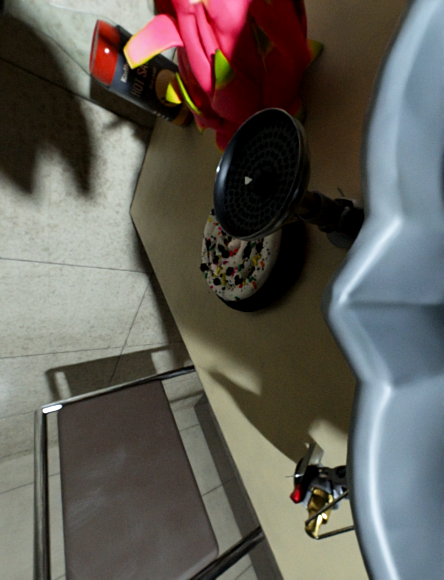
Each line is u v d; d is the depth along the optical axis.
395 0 0.139
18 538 0.827
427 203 0.056
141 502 0.436
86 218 0.472
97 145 0.403
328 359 0.161
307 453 0.156
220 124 0.179
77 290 0.571
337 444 0.154
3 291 0.496
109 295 0.623
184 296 0.306
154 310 0.736
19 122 0.345
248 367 0.216
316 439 0.165
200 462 1.265
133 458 0.481
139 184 0.447
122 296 0.644
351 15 0.158
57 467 0.999
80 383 0.818
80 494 0.419
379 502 0.051
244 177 0.107
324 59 0.172
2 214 0.409
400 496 0.054
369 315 0.058
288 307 0.186
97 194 0.452
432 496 0.060
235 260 0.196
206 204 0.277
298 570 0.171
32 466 0.967
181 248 0.317
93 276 0.565
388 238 0.050
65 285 0.549
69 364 0.731
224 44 0.129
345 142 0.158
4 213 0.409
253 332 0.213
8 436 0.839
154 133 0.402
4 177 0.378
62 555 0.844
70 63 0.329
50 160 0.389
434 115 0.056
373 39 0.147
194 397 1.371
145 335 0.798
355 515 0.052
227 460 1.337
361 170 0.053
